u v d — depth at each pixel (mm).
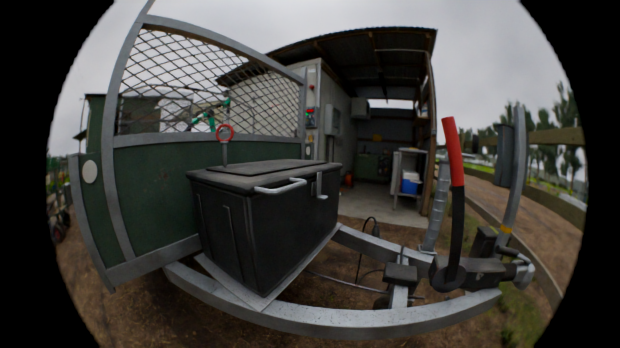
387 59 2199
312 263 1147
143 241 277
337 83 2914
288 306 304
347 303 773
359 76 3071
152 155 303
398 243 1390
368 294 830
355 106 3656
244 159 629
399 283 364
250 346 457
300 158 1011
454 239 264
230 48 443
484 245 591
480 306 202
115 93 144
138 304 377
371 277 980
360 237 630
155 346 214
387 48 1894
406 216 2010
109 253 159
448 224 1682
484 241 596
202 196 347
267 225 310
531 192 413
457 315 215
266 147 735
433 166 1818
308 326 265
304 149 1028
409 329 237
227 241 325
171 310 486
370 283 926
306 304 767
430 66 1540
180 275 318
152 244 304
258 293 317
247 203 264
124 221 225
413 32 1303
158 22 151
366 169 4212
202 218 361
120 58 108
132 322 236
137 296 423
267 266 317
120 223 210
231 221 295
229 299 294
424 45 1455
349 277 997
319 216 533
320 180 466
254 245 282
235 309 291
